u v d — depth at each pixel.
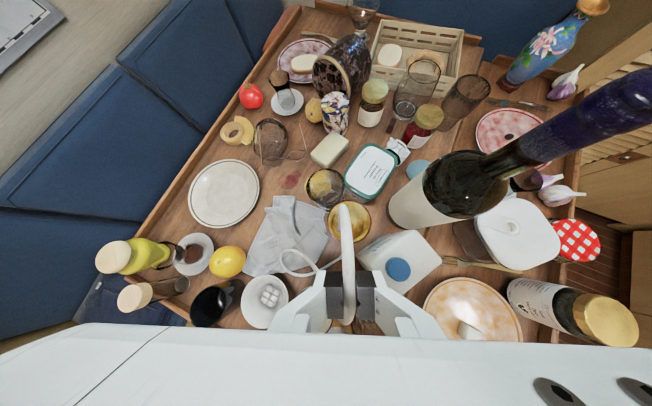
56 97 0.488
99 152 0.554
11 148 0.458
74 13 0.463
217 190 0.465
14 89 0.431
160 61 0.600
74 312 0.661
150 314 0.600
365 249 0.367
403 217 0.322
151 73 0.591
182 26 0.617
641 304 0.859
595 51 0.517
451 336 0.351
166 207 0.462
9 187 0.446
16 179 0.451
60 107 0.500
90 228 0.608
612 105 0.091
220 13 0.709
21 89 0.439
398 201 0.322
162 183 0.765
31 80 0.446
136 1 0.549
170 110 0.688
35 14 0.413
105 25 0.514
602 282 0.992
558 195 0.383
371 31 0.594
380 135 0.486
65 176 0.511
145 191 0.716
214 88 0.808
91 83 0.521
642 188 0.774
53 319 0.614
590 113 0.099
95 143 0.539
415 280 0.217
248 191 0.458
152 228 0.451
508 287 0.354
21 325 0.549
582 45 0.568
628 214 0.926
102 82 0.520
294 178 0.466
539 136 0.124
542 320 0.299
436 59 0.505
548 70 0.487
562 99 0.484
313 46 0.575
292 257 0.410
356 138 0.488
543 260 0.288
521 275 0.377
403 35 0.526
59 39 0.458
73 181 0.528
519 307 0.331
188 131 0.779
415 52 0.508
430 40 0.519
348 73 0.407
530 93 0.494
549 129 0.118
